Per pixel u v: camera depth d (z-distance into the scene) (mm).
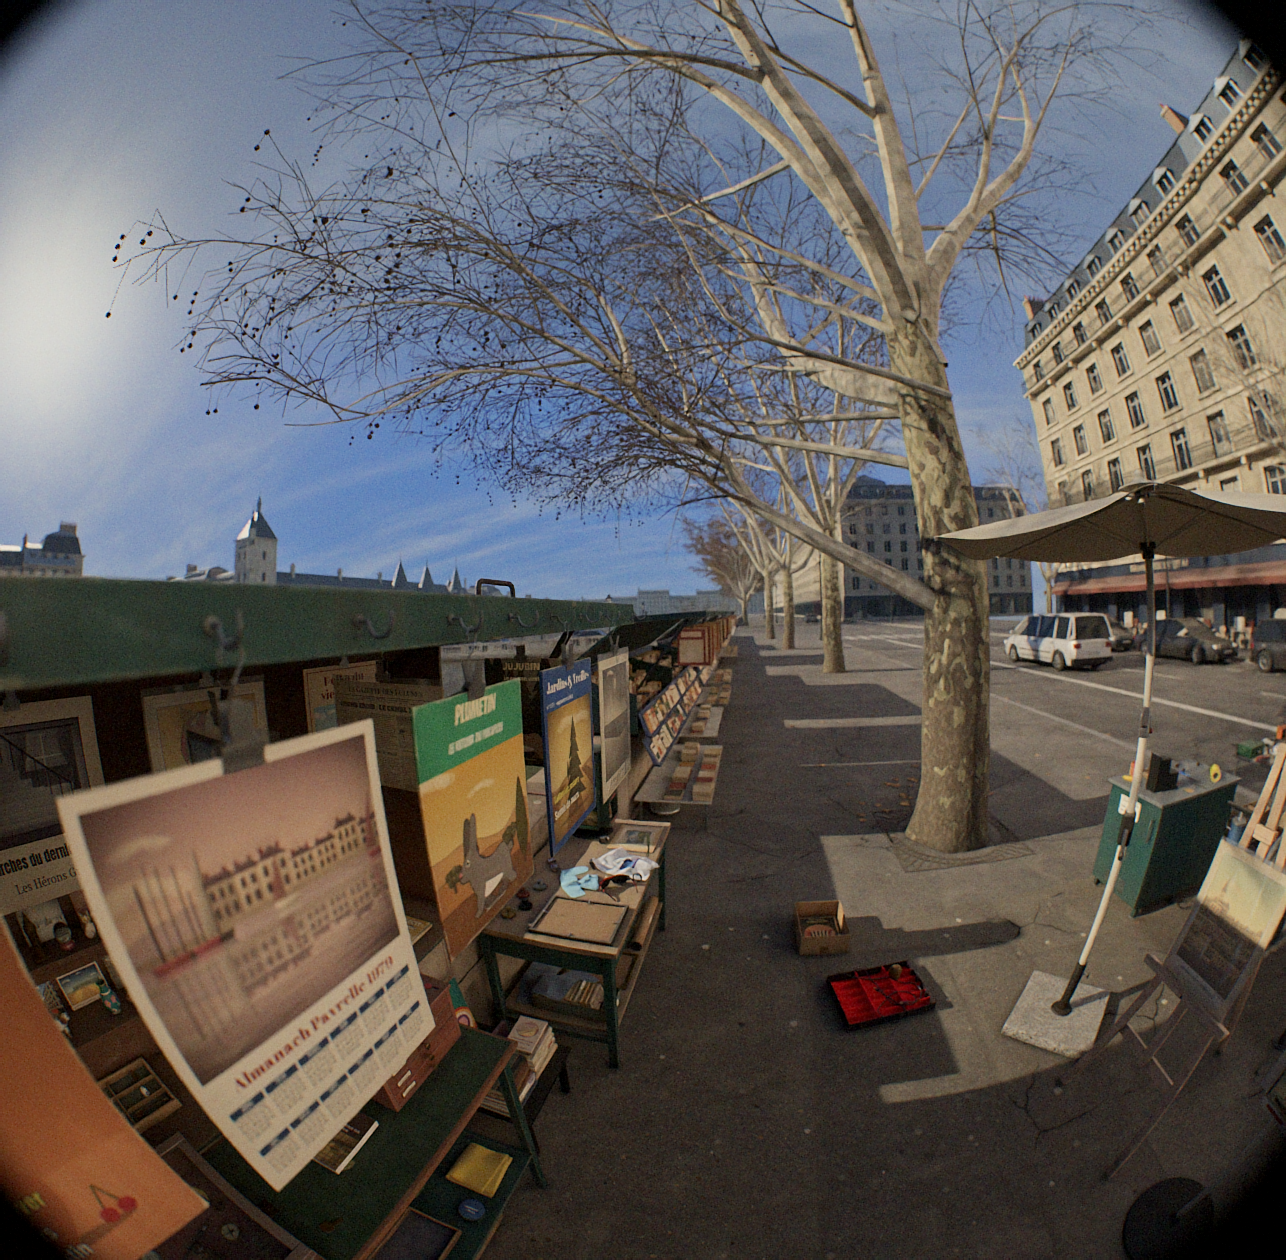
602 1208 756
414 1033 302
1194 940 535
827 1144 930
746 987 1971
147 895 132
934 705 3242
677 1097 1292
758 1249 532
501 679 1159
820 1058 1395
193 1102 363
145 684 628
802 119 2355
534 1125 1133
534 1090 1120
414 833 1487
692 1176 887
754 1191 783
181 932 144
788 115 2415
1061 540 1641
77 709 412
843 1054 1386
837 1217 591
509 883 518
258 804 219
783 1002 1814
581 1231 652
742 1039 1601
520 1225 655
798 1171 836
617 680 1031
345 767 297
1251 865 426
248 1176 265
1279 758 437
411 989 316
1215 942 441
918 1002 1557
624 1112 1222
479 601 548
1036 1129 599
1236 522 806
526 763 1147
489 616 569
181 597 200
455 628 496
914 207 2789
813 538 3713
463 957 1529
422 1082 683
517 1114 825
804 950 2170
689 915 2711
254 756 221
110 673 151
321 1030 212
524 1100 1057
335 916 260
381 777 833
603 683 931
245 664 245
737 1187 813
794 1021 1665
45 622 113
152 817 148
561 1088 1325
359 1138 469
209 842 180
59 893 295
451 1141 537
